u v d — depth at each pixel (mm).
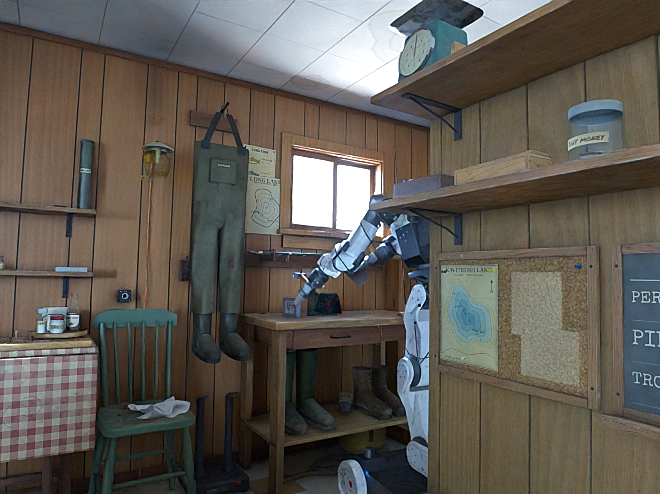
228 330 2254
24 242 2003
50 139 2074
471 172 970
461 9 1087
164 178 2338
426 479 1939
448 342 1190
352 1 1817
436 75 1007
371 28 2016
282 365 2104
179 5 1860
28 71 2037
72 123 2124
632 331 812
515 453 1014
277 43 2163
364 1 1815
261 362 2574
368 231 1966
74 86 2135
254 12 1906
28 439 1598
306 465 2472
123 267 2216
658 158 616
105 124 2200
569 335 913
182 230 2375
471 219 1159
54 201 2072
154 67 2334
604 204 877
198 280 2213
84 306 2118
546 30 811
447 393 1197
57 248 2070
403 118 3157
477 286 1118
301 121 2781
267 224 2626
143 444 2225
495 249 1092
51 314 1957
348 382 2876
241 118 2576
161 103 2346
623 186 804
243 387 2449
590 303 874
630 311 817
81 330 2018
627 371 815
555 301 943
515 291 1027
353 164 3068
